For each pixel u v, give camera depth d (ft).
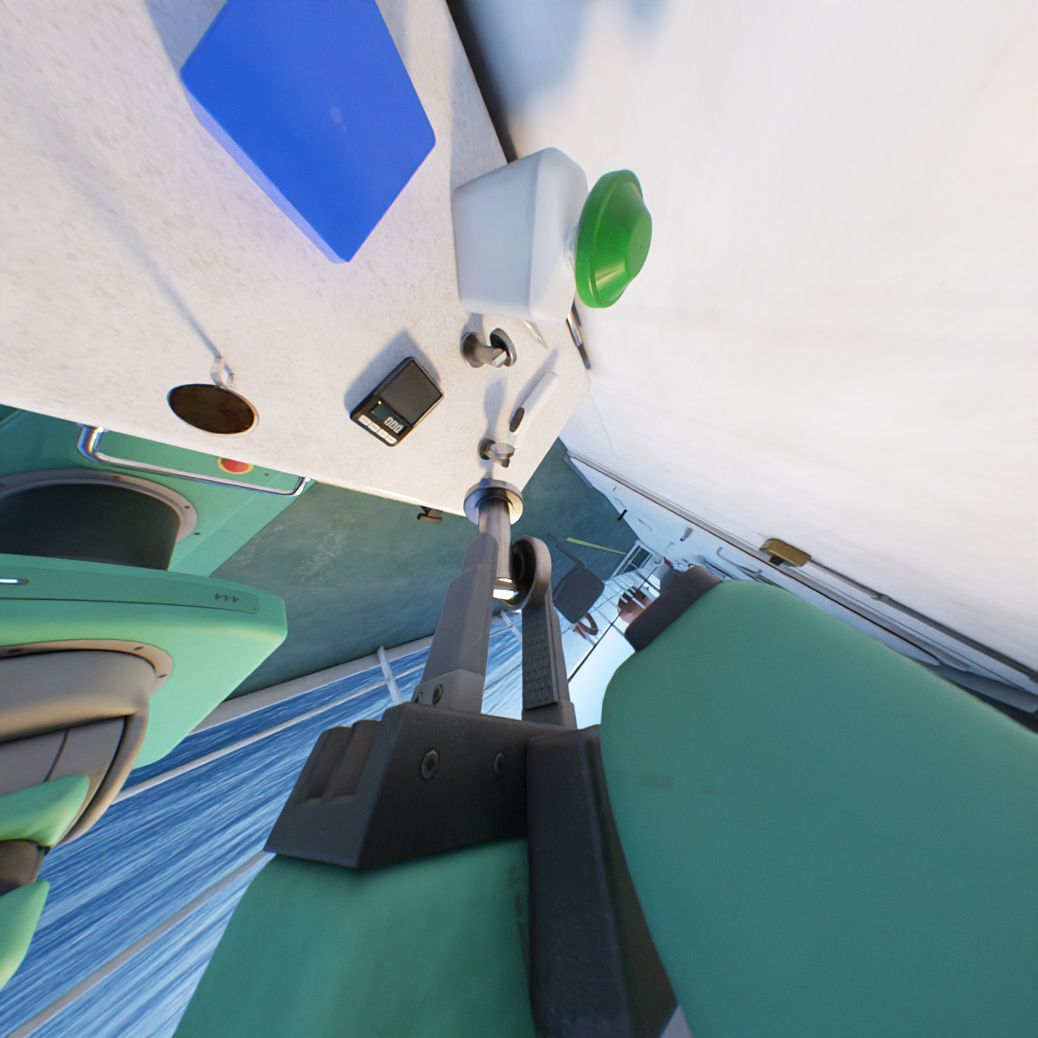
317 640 3.834
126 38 0.440
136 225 0.529
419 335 0.995
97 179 0.483
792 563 2.696
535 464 2.075
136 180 0.506
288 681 3.885
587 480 7.724
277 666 3.589
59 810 0.613
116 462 0.703
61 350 0.547
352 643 4.429
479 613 0.302
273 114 0.488
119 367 0.603
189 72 0.422
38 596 0.713
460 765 0.164
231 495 1.680
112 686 0.765
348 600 3.818
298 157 0.531
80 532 1.057
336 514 2.959
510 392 1.472
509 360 1.101
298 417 0.880
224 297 0.648
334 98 0.522
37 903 0.534
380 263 0.809
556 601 6.868
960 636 2.129
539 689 0.354
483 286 0.875
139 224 0.531
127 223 0.522
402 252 0.830
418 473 1.345
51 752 0.653
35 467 1.156
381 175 0.619
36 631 0.687
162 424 0.691
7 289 0.482
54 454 1.170
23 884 0.561
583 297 0.655
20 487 1.132
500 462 1.446
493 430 1.545
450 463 1.457
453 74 0.702
